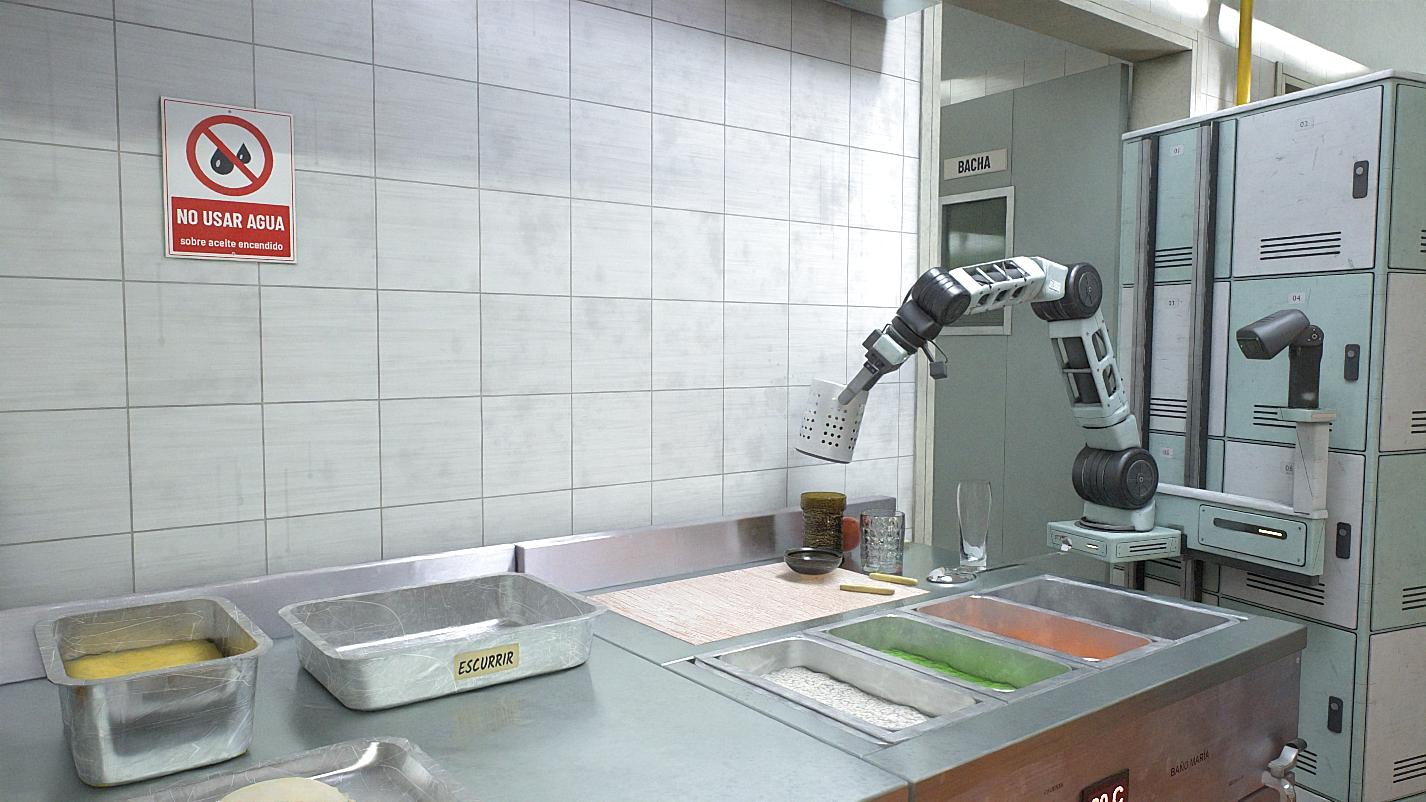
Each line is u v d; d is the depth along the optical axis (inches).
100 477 45.89
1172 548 74.34
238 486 49.50
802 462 72.67
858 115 74.17
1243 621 53.78
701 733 38.08
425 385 55.06
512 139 57.39
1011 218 118.57
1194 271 74.61
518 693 42.31
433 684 41.21
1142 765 43.77
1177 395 77.74
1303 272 68.05
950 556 69.72
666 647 48.75
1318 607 67.54
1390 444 64.44
